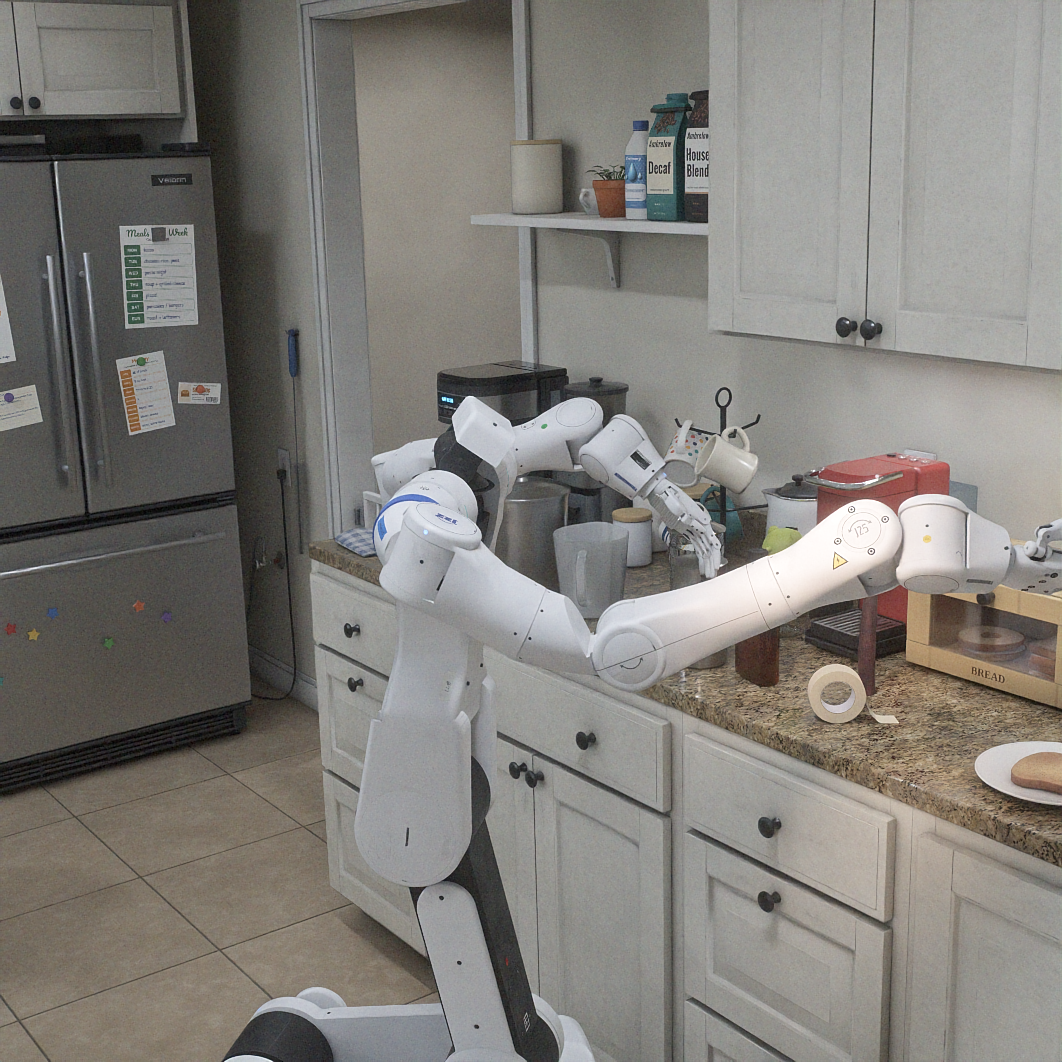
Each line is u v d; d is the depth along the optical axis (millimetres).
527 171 3343
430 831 2048
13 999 3285
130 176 4159
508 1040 2143
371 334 5668
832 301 2427
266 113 4531
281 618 5037
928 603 2425
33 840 4044
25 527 4167
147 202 4201
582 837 2655
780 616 1750
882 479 2440
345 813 3403
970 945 1982
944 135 2195
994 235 2155
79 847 3996
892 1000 2136
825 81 2359
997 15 2091
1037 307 2117
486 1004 2135
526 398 3345
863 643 2340
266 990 3292
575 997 2759
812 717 2277
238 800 4257
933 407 2710
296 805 4214
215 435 4450
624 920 2596
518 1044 2156
